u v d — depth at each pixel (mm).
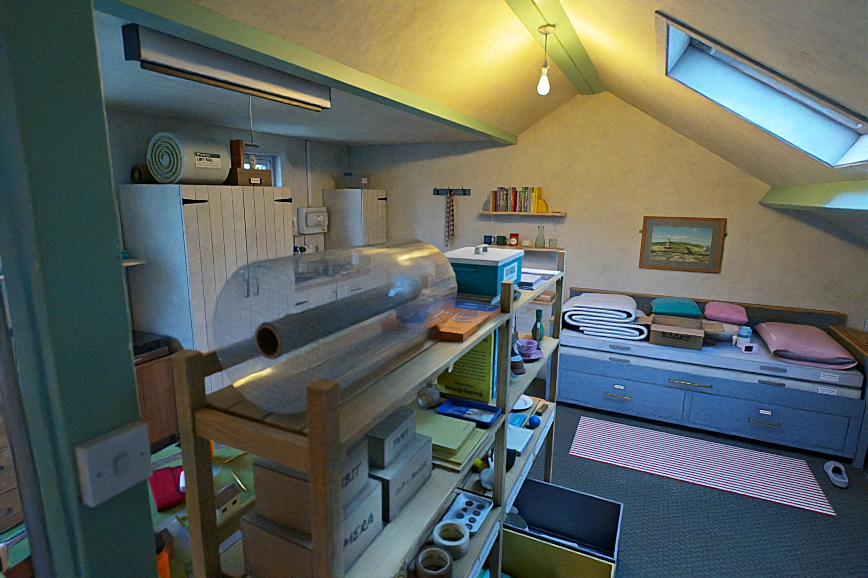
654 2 1517
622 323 3594
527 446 1857
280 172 4428
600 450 3133
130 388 691
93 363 642
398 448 1017
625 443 3226
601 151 4170
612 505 2184
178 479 1552
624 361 3542
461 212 4846
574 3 2086
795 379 3112
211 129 3712
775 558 2219
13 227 588
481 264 1433
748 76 2143
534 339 2163
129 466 675
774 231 3717
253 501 907
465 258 1453
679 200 3968
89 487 629
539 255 4567
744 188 3756
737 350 3367
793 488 2748
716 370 3289
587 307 3708
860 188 1961
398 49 2137
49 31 562
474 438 1258
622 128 4066
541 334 2144
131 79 2228
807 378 3064
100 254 637
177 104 2860
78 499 641
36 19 550
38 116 560
